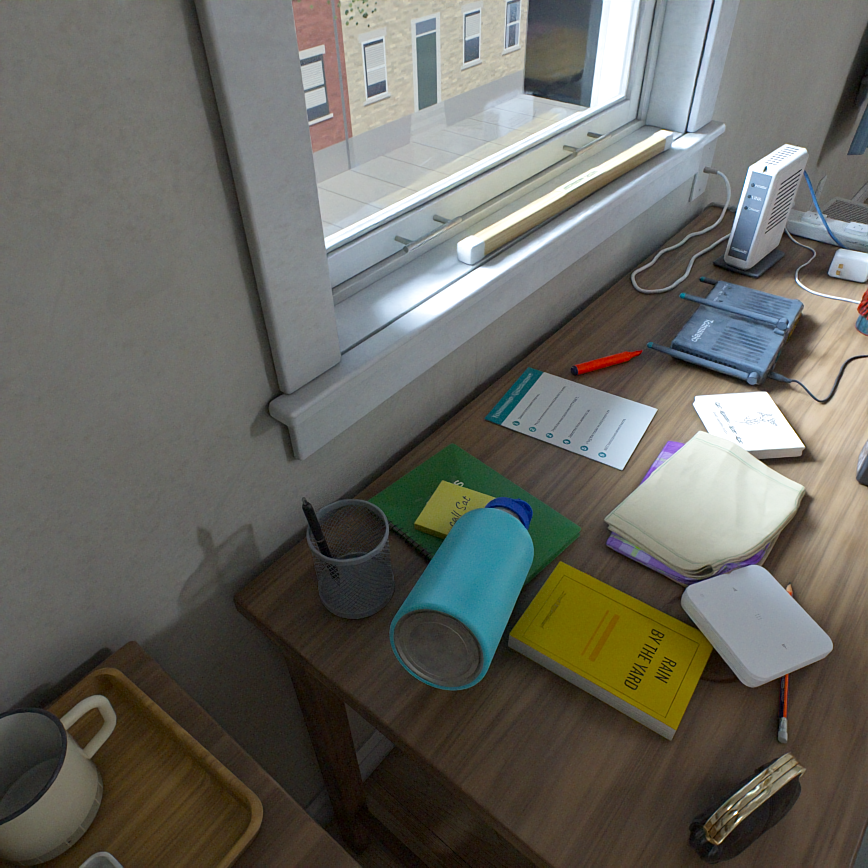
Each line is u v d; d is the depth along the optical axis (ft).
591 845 1.827
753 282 3.972
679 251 4.271
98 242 1.605
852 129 7.743
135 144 1.576
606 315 3.747
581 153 3.533
